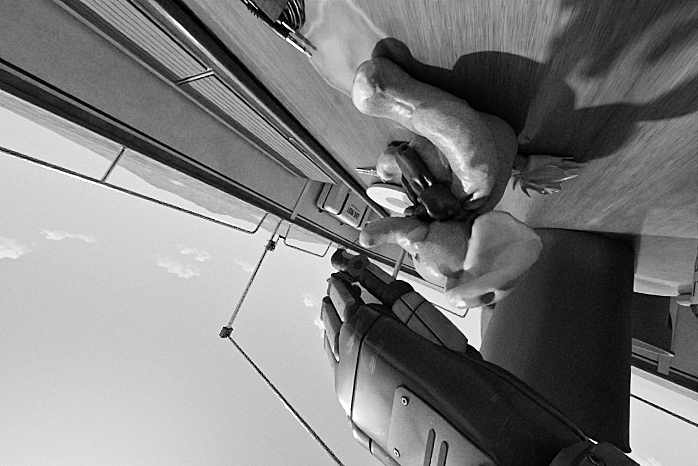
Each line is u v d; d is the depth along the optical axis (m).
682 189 0.234
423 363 0.096
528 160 0.268
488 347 0.429
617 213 0.312
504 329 0.409
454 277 0.224
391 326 0.112
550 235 0.423
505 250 0.204
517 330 0.386
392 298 0.130
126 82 1.171
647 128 0.191
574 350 0.327
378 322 0.116
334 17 0.209
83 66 1.052
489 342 0.433
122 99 1.174
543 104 0.207
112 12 0.851
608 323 0.333
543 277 0.395
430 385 0.090
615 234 0.363
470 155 0.196
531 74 0.187
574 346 0.329
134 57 1.142
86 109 1.089
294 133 0.442
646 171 0.231
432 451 0.084
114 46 1.112
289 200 2.203
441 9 0.169
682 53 0.141
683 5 0.123
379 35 0.208
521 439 0.071
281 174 2.060
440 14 0.173
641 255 0.393
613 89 0.174
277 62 0.298
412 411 0.091
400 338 0.106
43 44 0.958
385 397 0.101
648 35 0.139
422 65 0.219
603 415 0.294
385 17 0.191
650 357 1.910
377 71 0.213
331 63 0.262
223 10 0.252
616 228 0.346
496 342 0.413
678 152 0.199
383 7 0.184
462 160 0.201
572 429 0.075
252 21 0.251
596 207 0.318
